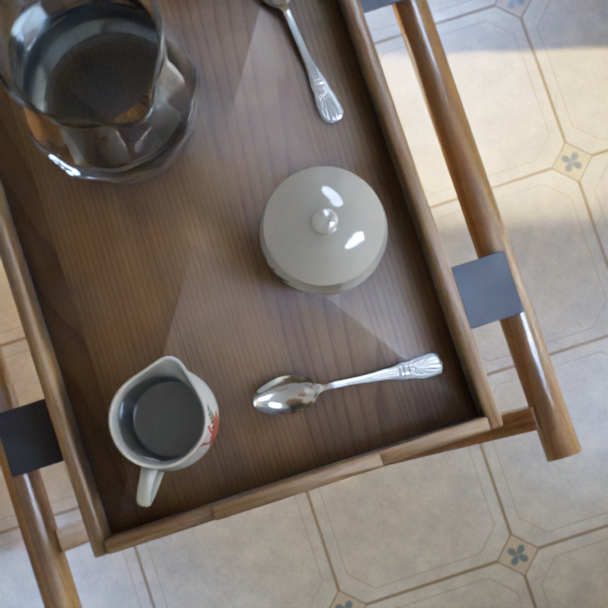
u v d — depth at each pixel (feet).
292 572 5.588
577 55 5.748
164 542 5.602
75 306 3.344
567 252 5.682
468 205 3.408
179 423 3.290
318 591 5.581
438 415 3.315
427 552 5.589
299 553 5.594
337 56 3.387
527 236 5.689
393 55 5.755
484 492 5.606
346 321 3.335
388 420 3.315
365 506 5.606
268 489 3.107
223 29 3.395
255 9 3.399
